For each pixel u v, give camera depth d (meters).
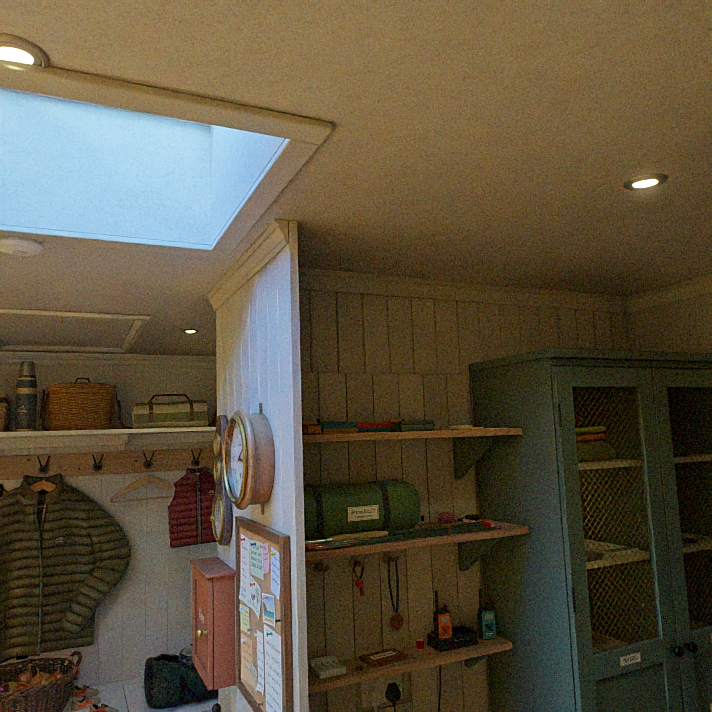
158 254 1.790
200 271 1.985
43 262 1.829
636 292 2.525
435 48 0.876
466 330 2.271
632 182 1.367
